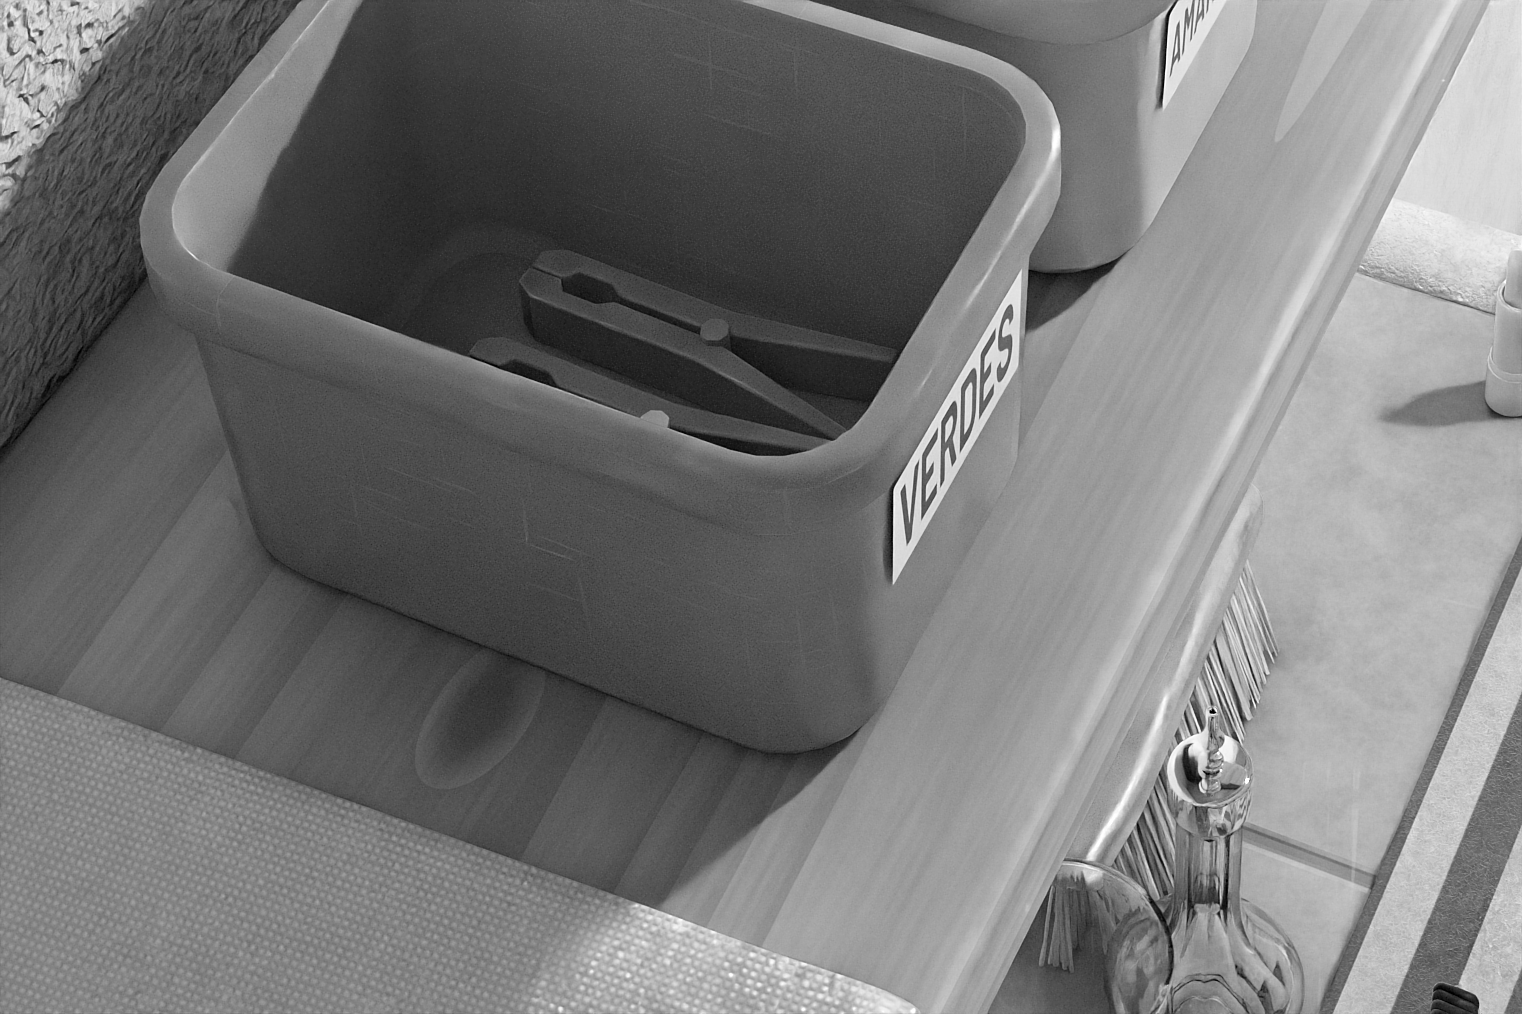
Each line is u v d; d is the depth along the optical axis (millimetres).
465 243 655
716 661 561
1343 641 1196
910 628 577
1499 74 1520
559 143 638
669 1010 536
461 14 629
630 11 611
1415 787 1148
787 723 566
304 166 609
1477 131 1508
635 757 577
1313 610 1206
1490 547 1219
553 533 561
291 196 608
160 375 646
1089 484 610
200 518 621
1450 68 698
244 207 595
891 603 564
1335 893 1126
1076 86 611
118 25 639
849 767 572
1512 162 1593
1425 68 679
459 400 543
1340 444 1257
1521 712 1166
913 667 585
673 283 643
